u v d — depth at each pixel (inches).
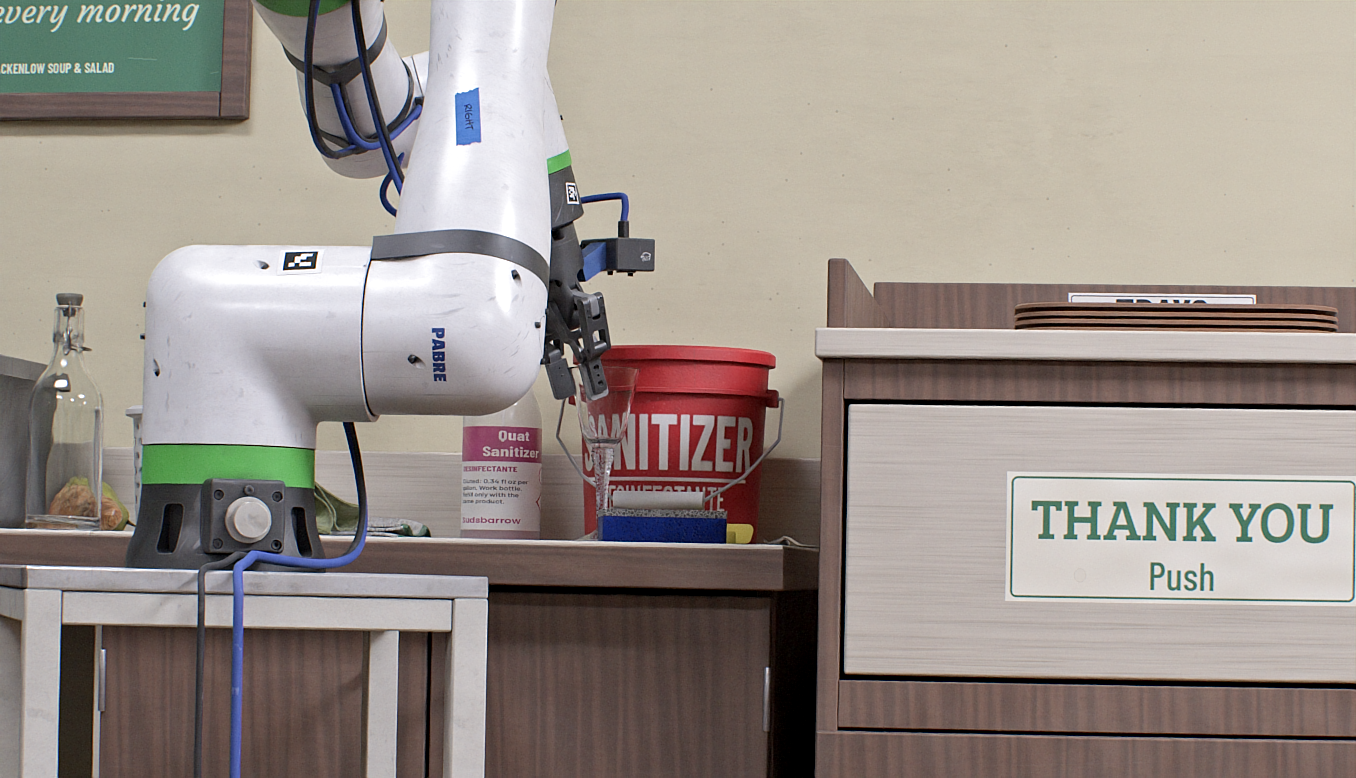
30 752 85.16
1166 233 130.68
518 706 108.20
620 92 134.03
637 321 133.30
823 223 132.55
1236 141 130.54
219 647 109.69
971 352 103.33
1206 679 102.23
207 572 86.85
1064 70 131.66
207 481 90.51
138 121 136.70
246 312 91.79
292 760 109.10
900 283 130.73
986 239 131.63
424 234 92.90
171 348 92.22
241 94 135.26
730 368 122.59
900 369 104.07
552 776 107.90
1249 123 130.52
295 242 135.43
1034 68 131.82
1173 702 102.22
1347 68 130.14
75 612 85.78
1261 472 102.41
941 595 103.50
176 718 109.73
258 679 109.44
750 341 132.63
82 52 137.04
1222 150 130.59
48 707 85.37
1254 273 130.10
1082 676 102.74
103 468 134.68
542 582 107.02
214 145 136.18
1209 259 130.38
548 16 98.13
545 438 133.48
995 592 103.28
